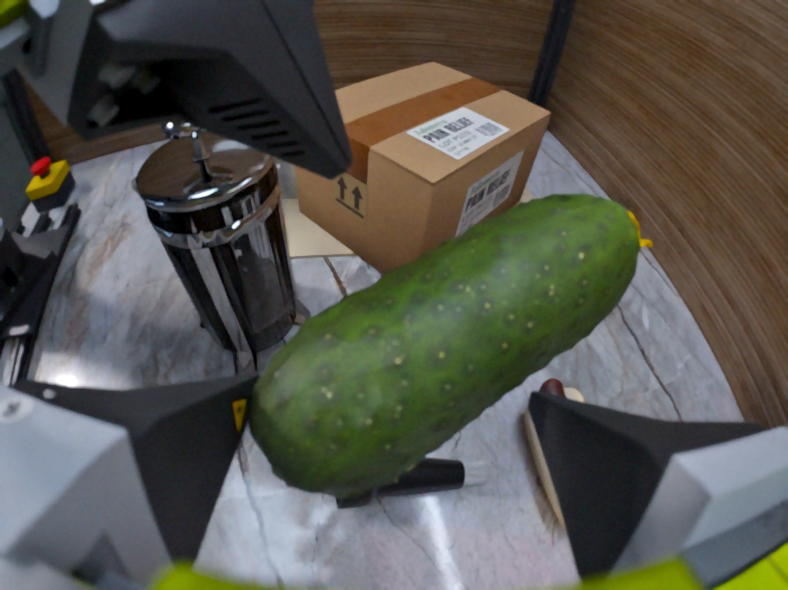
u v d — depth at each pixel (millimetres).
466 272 90
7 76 345
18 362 295
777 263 274
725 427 51
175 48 51
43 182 443
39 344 334
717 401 345
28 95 409
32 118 439
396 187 325
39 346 332
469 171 329
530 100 693
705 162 361
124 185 517
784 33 166
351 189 373
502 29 566
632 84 450
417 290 89
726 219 346
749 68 241
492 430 329
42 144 488
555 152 646
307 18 78
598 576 50
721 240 360
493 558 256
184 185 206
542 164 612
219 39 58
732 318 353
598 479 61
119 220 466
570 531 66
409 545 263
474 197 376
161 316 377
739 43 239
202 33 54
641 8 369
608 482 57
